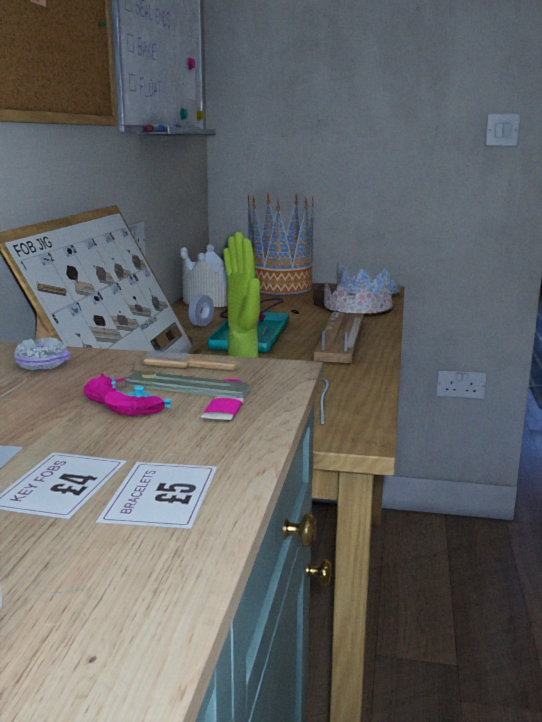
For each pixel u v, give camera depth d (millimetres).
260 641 638
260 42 2023
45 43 1155
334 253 2163
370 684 1610
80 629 426
